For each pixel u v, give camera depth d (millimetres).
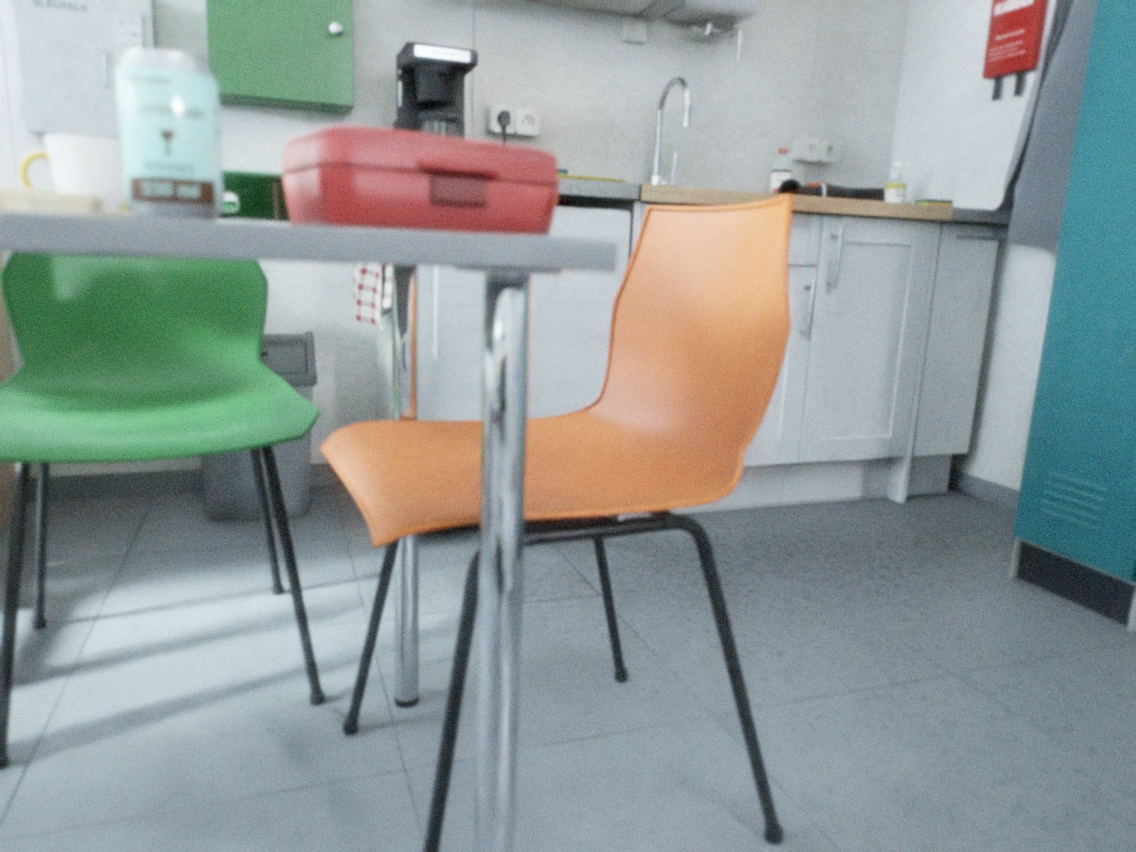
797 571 1966
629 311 1245
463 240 586
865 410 2460
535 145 2532
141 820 1036
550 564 1949
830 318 2339
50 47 1998
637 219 2078
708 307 1087
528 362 684
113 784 1103
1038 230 2284
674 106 2658
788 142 2825
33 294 1388
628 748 1229
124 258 1461
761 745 1250
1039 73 2250
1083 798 1153
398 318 1186
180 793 1090
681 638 1593
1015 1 2420
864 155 2938
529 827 1051
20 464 1131
